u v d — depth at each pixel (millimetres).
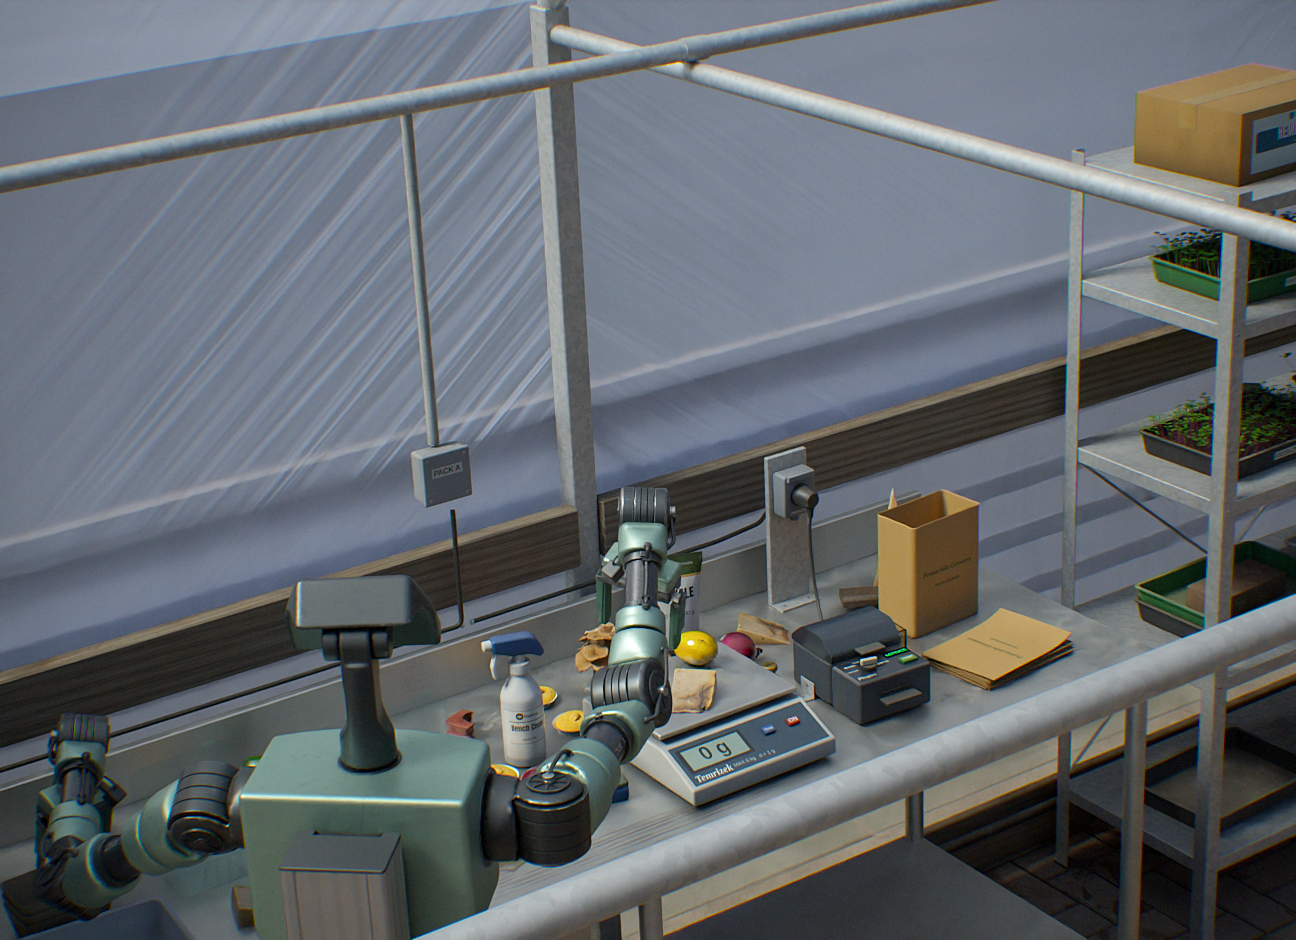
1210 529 4727
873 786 1610
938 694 4227
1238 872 5333
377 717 3043
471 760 3080
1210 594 4773
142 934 3616
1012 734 1673
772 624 4486
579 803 3072
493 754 4095
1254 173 4578
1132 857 4477
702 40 3773
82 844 3323
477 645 4300
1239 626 1794
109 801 3640
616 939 4789
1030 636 4368
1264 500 4753
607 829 3850
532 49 4135
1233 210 2915
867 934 4733
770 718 4020
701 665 4152
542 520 4365
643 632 3425
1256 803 5141
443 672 4275
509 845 3080
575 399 4345
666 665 3398
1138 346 5122
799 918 4796
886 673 4122
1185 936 5109
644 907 3821
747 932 4758
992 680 4230
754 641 4436
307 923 2956
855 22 3931
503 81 3591
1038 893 5288
